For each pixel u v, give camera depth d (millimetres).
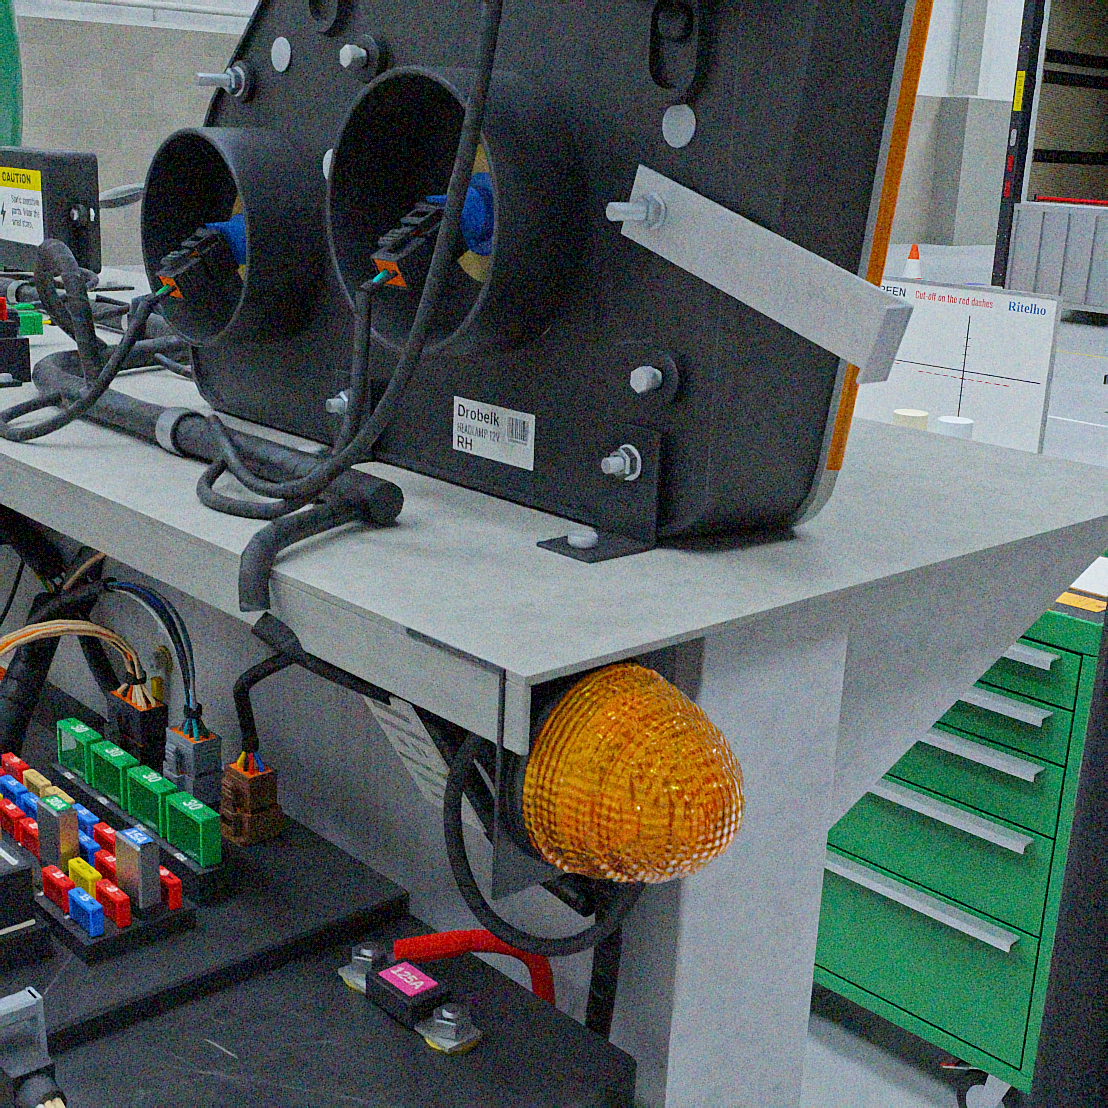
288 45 666
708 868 507
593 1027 574
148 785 633
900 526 593
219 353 752
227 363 748
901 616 594
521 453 595
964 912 2429
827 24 463
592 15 531
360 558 515
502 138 525
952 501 640
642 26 514
